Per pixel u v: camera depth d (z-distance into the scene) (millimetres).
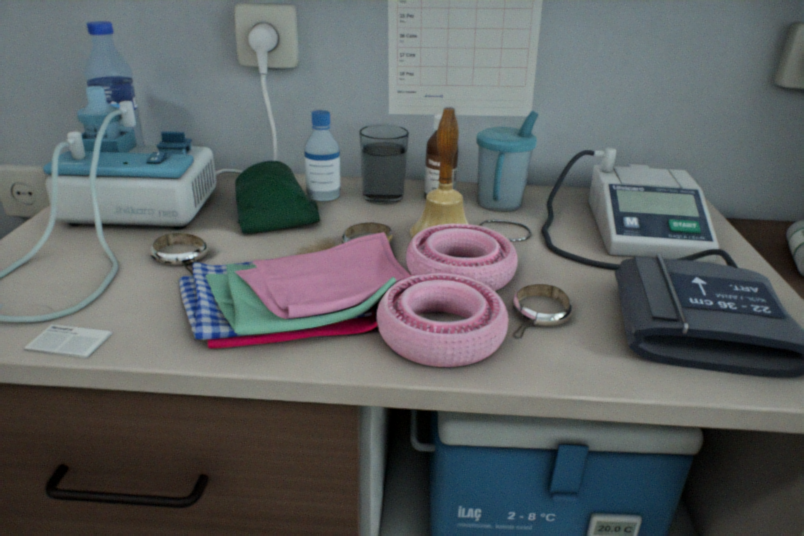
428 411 1059
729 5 847
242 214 794
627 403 528
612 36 875
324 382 539
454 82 919
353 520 632
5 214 1072
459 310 625
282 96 945
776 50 870
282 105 952
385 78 923
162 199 762
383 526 854
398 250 759
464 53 899
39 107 978
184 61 930
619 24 868
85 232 780
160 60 932
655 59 886
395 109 943
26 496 647
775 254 865
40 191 1021
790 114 909
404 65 912
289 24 873
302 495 620
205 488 624
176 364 554
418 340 545
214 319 587
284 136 975
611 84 906
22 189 1024
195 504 636
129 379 551
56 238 764
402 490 909
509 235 803
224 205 865
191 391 553
